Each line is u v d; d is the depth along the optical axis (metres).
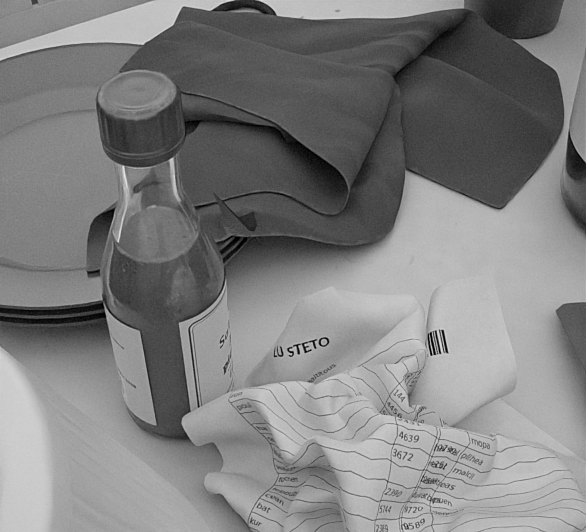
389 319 0.398
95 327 0.451
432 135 0.529
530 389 0.426
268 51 0.540
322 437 0.344
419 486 0.344
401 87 0.554
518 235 0.490
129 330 0.361
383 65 0.541
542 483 0.358
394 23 0.579
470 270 0.474
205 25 0.562
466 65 0.579
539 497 0.350
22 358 0.438
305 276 0.472
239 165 0.473
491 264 0.476
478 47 0.582
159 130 0.309
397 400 0.360
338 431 0.357
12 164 0.503
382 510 0.335
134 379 0.383
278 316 0.455
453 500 0.354
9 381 0.213
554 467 0.360
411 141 0.528
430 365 0.393
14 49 0.601
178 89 0.315
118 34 0.611
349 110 0.503
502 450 0.368
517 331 0.448
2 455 0.204
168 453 0.405
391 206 0.489
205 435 0.382
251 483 0.382
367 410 0.347
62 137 0.518
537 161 0.524
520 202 0.506
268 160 0.474
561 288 0.465
